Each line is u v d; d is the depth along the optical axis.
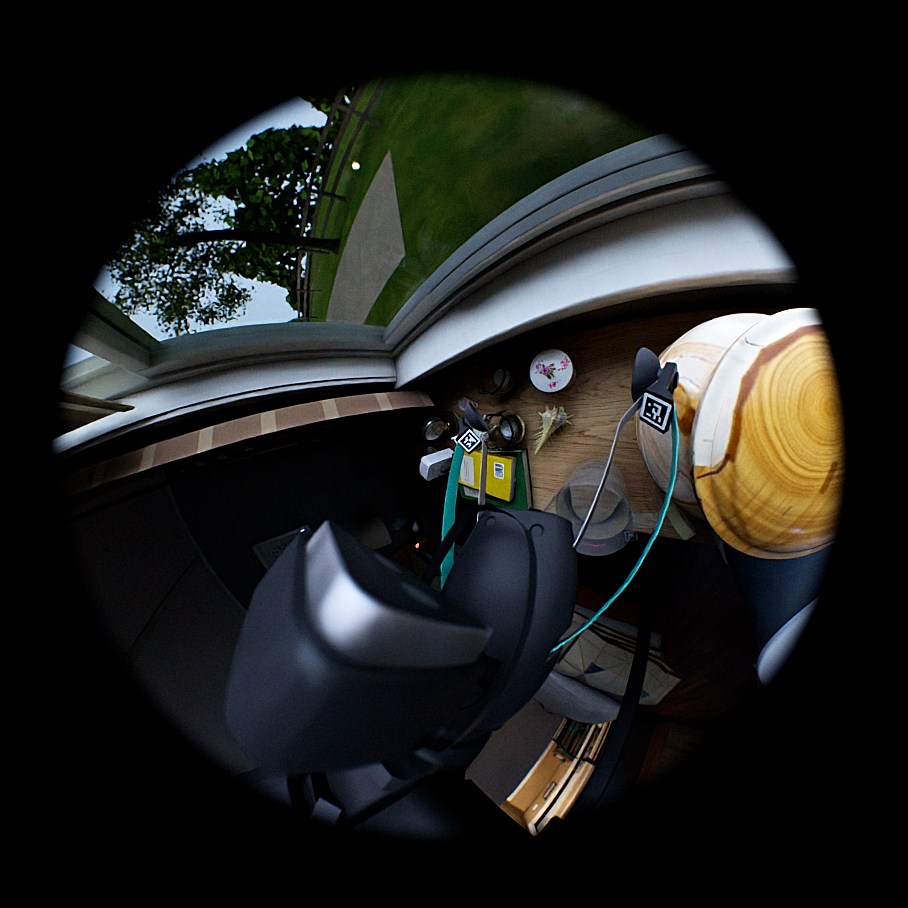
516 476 0.384
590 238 0.085
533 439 0.363
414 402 0.430
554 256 0.118
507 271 0.162
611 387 0.224
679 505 0.085
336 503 1.177
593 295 0.113
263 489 0.838
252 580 0.722
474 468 0.446
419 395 0.449
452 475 0.149
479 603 0.055
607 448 0.255
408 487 1.601
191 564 0.410
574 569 0.055
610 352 0.207
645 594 0.321
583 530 0.064
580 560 0.973
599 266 0.095
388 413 0.460
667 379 0.057
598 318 0.195
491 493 0.425
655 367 0.066
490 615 0.050
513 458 0.366
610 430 0.244
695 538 0.146
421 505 1.364
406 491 1.588
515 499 0.402
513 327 0.189
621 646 0.377
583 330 0.226
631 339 0.176
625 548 0.733
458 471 0.159
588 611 0.658
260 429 0.224
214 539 0.589
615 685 0.266
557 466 0.337
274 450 0.248
